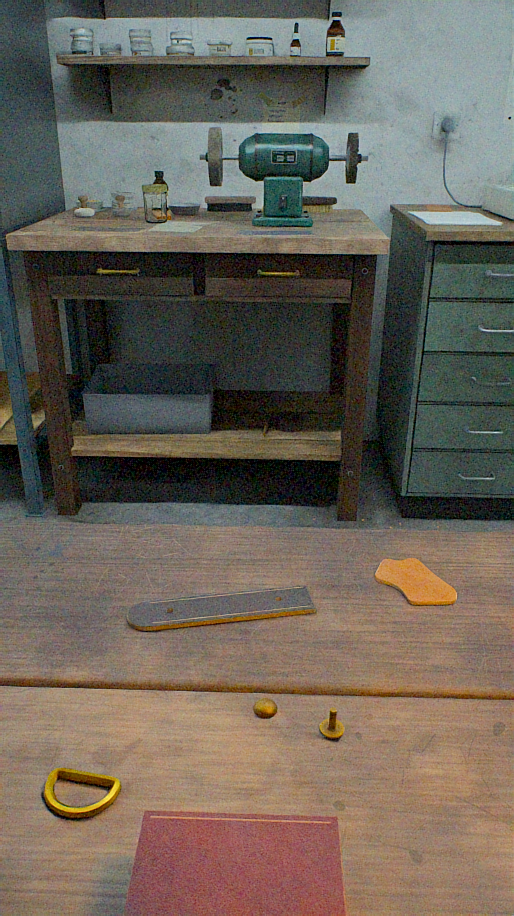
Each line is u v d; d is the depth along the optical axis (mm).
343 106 2253
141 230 1867
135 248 1801
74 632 398
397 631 400
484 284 1852
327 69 2115
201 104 2263
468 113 2250
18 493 2340
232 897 234
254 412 2426
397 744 327
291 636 396
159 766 315
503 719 342
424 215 2021
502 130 2268
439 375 1964
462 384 1973
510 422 2018
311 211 2295
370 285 1873
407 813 295
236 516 2212
